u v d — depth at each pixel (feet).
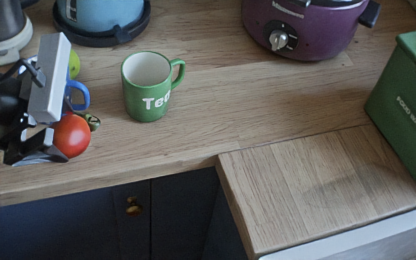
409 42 2.282
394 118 2.510
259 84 2.808
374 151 2.590
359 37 3.210
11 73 1.325
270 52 2.996
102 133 2.462
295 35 2.724
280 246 2.185
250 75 2.846
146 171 2.402
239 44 3.009
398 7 3.520
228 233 3.008
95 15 2.703
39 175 2.261
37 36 2.866
